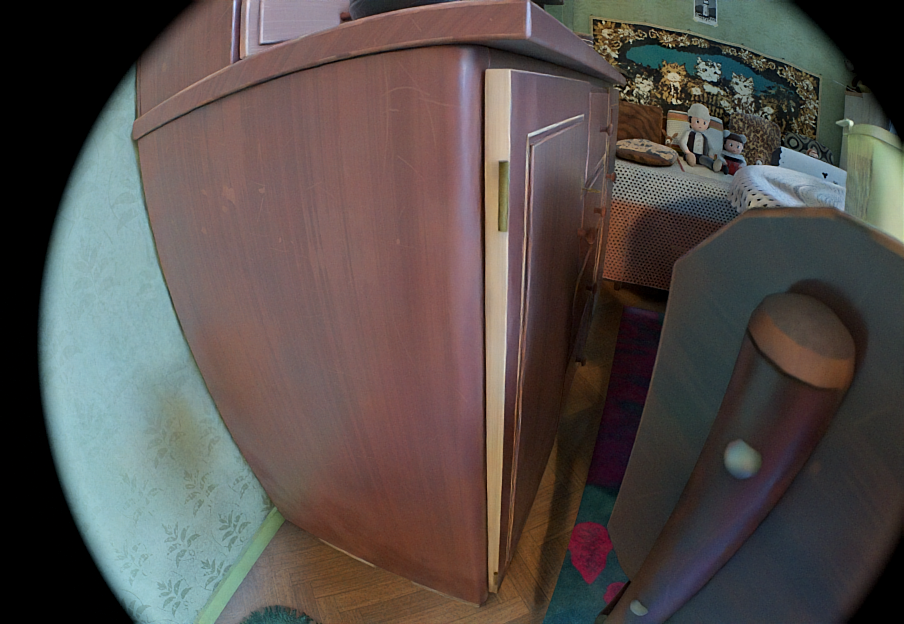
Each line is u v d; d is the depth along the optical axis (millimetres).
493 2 175
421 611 707
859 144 203
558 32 236
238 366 496
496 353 354
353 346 381
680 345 116
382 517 581
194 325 494
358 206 293
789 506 83
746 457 72
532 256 357
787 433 64
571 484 982
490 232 295
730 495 81
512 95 236
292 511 760
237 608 633
